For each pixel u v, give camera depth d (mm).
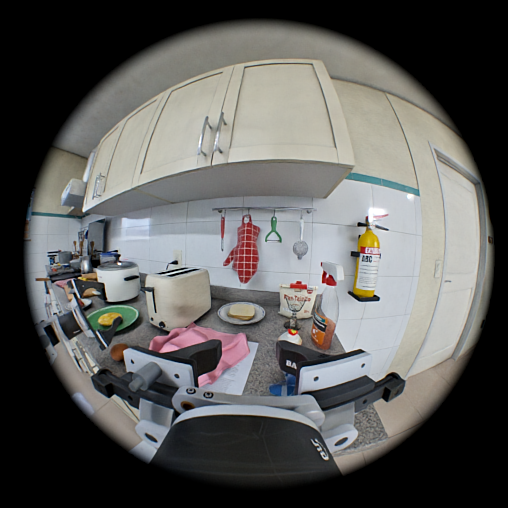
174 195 624
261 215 684
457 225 477
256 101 344
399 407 391
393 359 584
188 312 427
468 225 427
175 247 782
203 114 380
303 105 319
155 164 427
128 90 418
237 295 711
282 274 686
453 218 487
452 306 514
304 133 331
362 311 623
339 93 530
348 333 642
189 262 770
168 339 313
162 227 794
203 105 377
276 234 617
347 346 646
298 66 291
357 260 558
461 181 398
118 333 291
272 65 309
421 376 536
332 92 284
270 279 697
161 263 812
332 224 629
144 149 429
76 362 388
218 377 240
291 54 379
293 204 654
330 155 318
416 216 522
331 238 634
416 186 507
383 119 494
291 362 90
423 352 589
